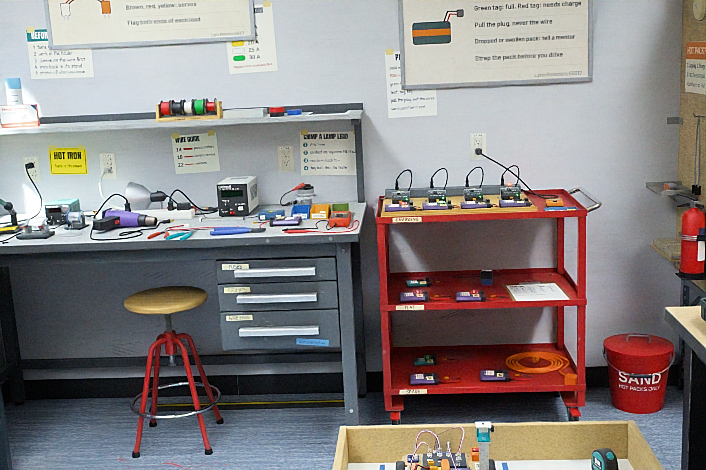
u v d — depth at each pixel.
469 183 3.795
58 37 3.763
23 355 4.092
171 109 3.618
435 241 3.858
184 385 4.072
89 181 3.896
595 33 3.632
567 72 3.666
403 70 3.700
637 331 3.889
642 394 3.620
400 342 3.966
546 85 3.688
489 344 3.943
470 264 3.871
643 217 3.781
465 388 3.449
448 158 3.778
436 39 3.670
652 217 3.778
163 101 3.801
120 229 3.453
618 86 3.671
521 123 3.728
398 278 3.866
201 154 3.838
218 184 3.578
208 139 3.822
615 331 3.895
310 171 3.824
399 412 3.507
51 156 3.881
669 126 3.693
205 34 3.723
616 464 2.055
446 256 3.870
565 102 3.698
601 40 3.636
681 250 3.397
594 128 3.714
